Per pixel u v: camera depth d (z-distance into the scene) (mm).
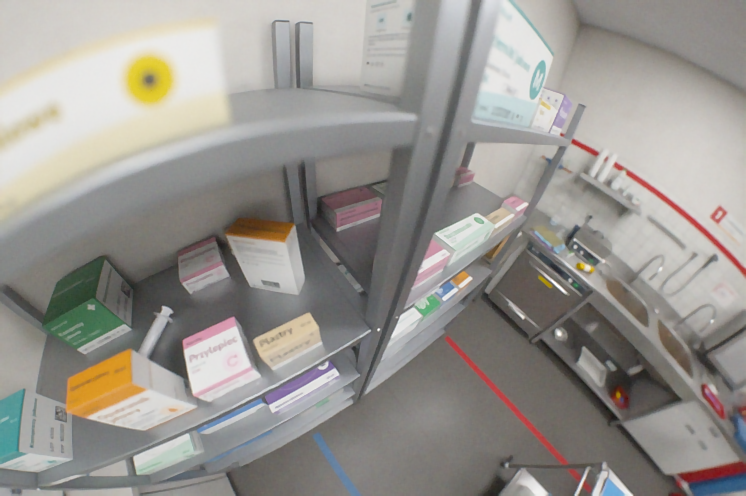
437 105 153
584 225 1271
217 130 93
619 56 666
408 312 784
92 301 247
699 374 532
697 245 645
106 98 53
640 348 854
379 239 281
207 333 324
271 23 283
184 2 172
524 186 1818
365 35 245
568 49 884
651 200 896
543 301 1495
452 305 939
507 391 1429
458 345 1722
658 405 747
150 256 425
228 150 95
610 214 1220
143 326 352
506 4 130
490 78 200
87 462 137
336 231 633
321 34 349
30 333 220
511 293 1749
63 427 143
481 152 1080
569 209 1522
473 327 1854
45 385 178
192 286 424
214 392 278
